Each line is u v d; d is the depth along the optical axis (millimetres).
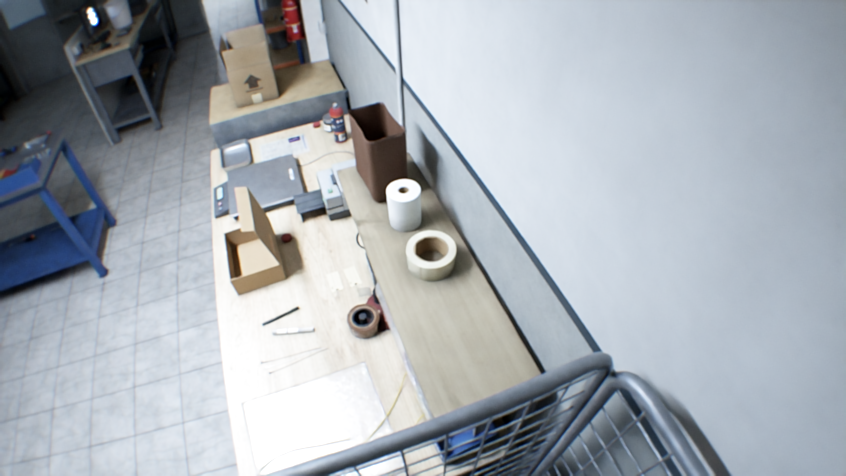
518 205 780
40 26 4681
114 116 3836
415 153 1336
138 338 2362
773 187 302
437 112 1040
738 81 304
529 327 883
